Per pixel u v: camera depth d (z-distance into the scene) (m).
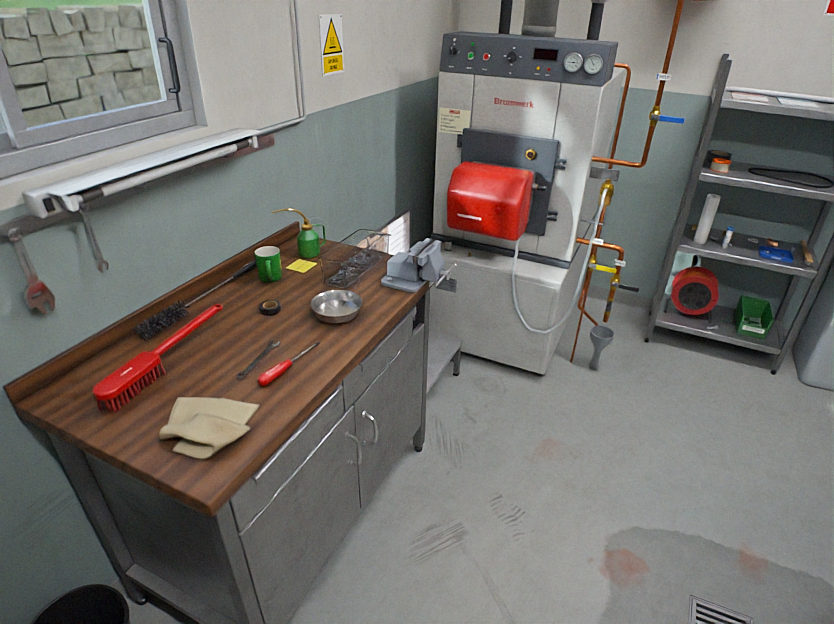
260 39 1.635
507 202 2.130
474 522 1.971
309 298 1.623
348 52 2.078
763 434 2.394
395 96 2.512
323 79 1.977
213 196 1.626
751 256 2.591
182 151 1.397
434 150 3.096
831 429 2.426
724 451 2.300
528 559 1.844
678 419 2.472
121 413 1.170
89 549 1.507
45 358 1.253
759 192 2.726
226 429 1.113
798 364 2.804
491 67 2.224
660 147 2.833
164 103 1.437
